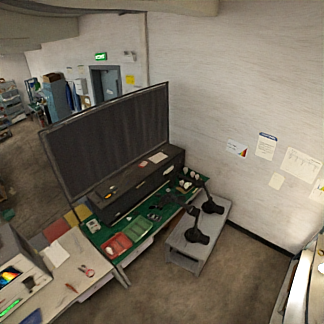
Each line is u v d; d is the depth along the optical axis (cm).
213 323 169.5
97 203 186.7
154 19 187.9
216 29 152.9
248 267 225.0
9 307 118.2
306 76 122.9
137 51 233.9
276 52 129.6
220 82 185.2
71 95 444.5
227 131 211.0
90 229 190.9
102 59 286.3
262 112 171.0
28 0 108.0
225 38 153.2
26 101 705.5
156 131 247.0
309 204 174.8
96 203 187.1
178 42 188.9
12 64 592.9
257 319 167.8
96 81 349.6
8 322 118.9
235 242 260.1
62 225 224.0
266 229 237.5
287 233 213.8
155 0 90.5
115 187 193.5
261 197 220.7
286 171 181.1
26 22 227.9
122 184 209.2
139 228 200.8
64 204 323.5
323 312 115.0
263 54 138.7
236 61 160.6
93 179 196.9
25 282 120.3
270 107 162.3
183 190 244.3
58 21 256.8
